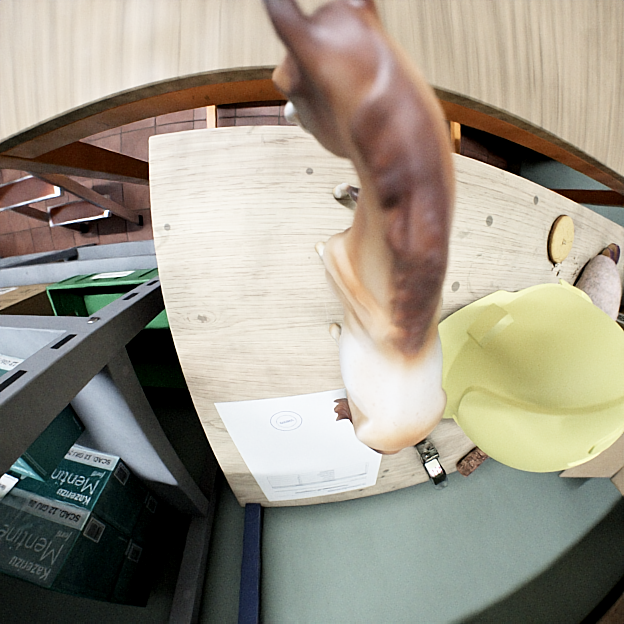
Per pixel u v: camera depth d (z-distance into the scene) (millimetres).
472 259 200
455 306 217
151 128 756
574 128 121
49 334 133
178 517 282
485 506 314
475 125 157
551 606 123
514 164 949
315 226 172
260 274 181
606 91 104
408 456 324
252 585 199
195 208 155
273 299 190
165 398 606
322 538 300
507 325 174
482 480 372
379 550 273
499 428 143
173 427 512
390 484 365
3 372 113
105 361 147
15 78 61
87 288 458
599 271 193
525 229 194
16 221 741
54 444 131
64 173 179
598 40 83
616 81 99
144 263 474
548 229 198
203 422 237
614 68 93
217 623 155
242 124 822
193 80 98
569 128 121
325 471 304
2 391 63
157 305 242
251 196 158
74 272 446
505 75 104
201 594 180
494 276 211
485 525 277
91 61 73
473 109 127
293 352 212
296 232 172
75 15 57
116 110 106
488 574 196
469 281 208
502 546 231
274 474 293
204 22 79
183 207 153
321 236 176
